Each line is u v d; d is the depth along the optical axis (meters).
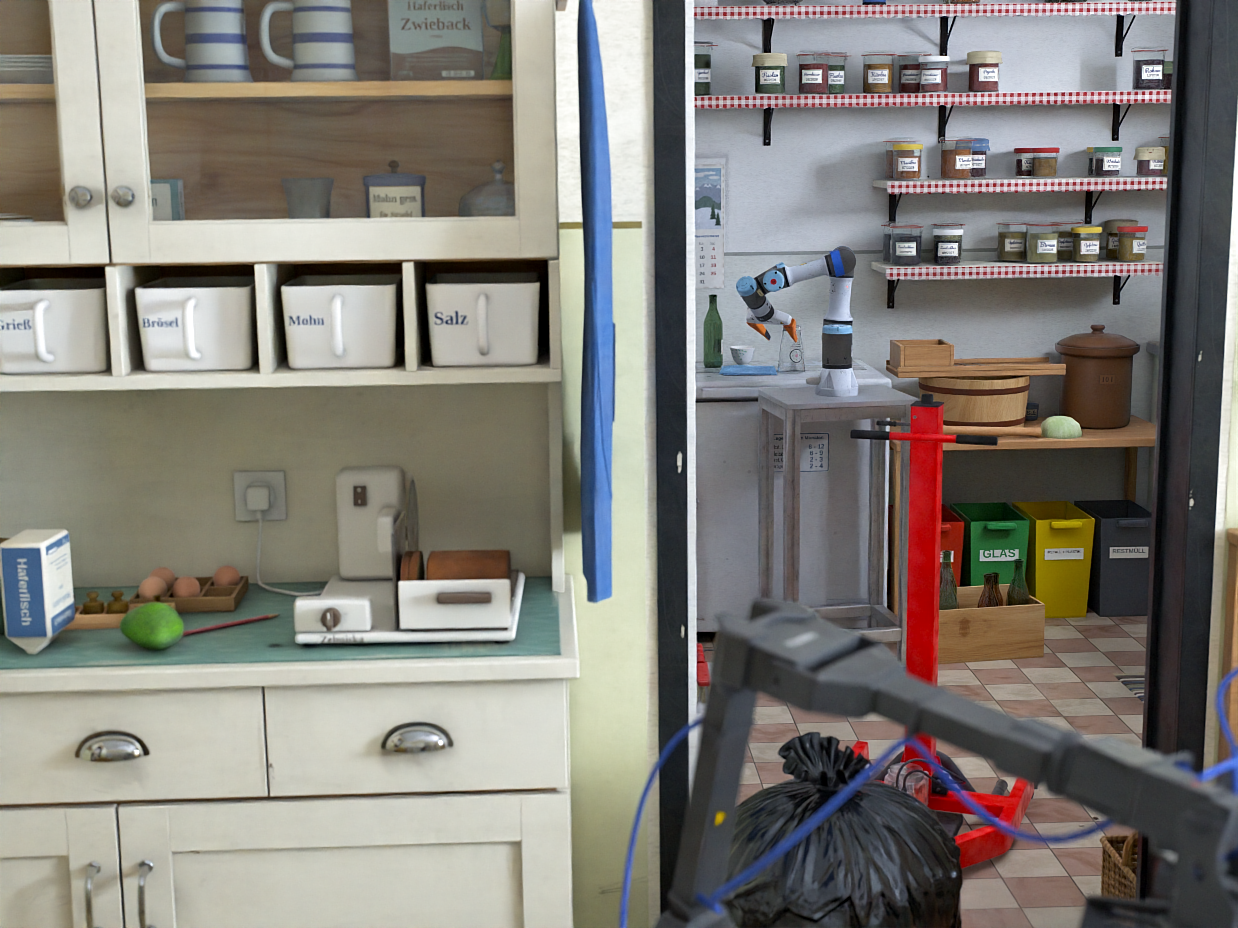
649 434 2.926
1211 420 2.957
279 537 2.905
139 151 2.498
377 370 2.589
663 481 2.931
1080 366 5.829
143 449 2.867
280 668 2.452
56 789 2.488
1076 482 6.178
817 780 2.758
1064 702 4.974
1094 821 4.111
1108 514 6.076
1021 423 5.784
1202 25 2.879
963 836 3.813
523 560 2.932
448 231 2.540
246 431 2.870
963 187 5.710
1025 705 4.951
